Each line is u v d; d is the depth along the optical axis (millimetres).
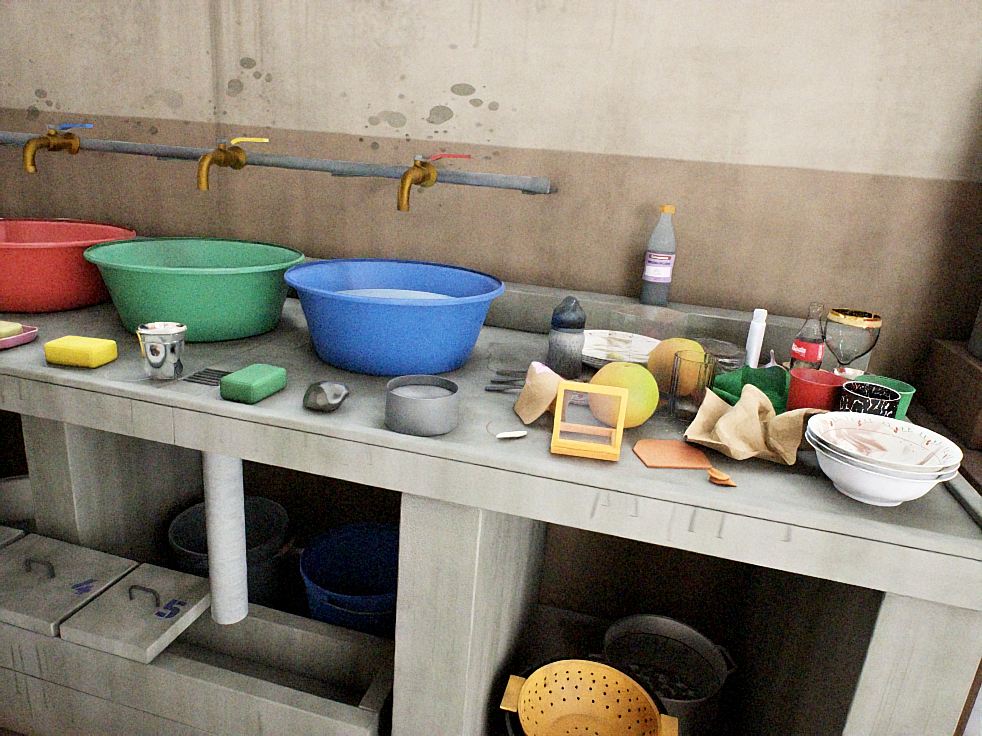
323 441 888
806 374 1034
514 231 1572
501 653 1272
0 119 1864
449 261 1634
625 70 1415
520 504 836
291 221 1716
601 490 802
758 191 1412
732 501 768
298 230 1718
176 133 1733
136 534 1652
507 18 1448
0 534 1449
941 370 1305
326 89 1596
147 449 1645
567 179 1508
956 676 792
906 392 954
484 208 1575
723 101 1383
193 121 1711
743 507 762
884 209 1361
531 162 1518
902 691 815
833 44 1306
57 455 1427
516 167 1530
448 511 914
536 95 1476
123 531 1608
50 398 995
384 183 1623
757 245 1442
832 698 904
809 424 859
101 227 1576
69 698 1252
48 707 1276
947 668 792
